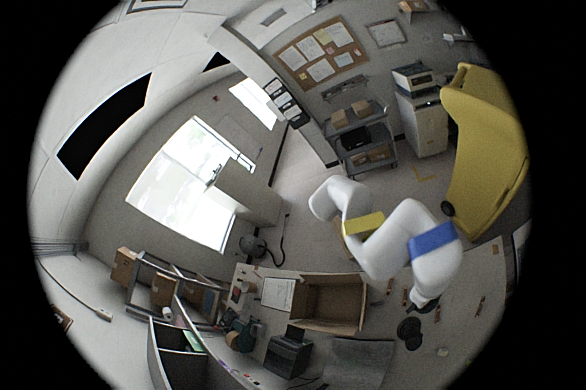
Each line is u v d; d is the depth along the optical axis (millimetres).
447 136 832
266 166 3505
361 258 179
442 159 1041
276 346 482
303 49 1044
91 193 666
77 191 394
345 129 1330
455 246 72
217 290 1154
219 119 2678
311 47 1004
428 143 1053
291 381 376
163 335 305
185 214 1845
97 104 276
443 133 842
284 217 2583
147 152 1500
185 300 1417
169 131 1809
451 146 944
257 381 330
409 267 447
